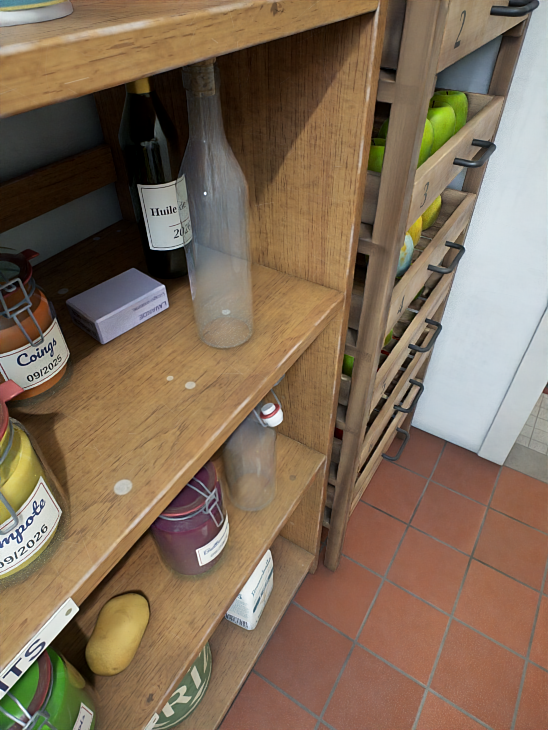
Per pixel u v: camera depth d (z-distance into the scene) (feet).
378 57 1.394
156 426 1.407
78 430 1.396
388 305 2.052
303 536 3.400
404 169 1.608
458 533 3.955
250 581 2.806
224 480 2.533
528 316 3.490
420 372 4.043
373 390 2.472
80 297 1.707
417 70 1.417
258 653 3.021
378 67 1.419
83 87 0.652
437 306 3.273
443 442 4.646
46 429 1.399
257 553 2.241
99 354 1.641
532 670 3.232
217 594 2.104
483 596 3.586
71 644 1.959
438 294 3.119
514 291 3.437
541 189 2.968
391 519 4.048
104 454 1.333
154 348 1.664
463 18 1.511
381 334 2.138
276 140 1.682
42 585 1.070
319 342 2.161
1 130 1.805
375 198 1.840
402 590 3.619
